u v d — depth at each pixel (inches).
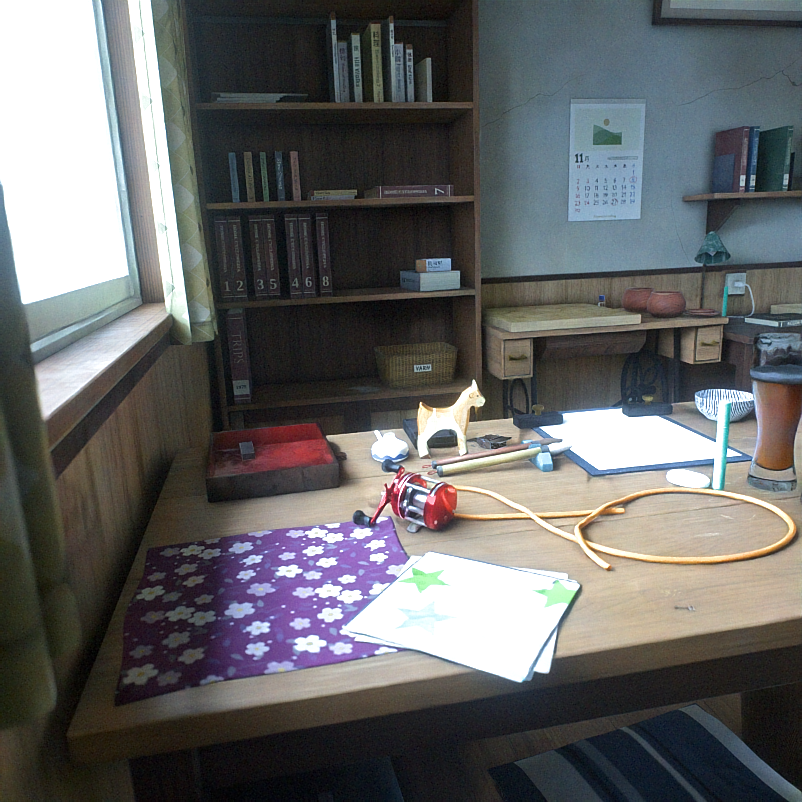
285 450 46.59
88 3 52.53
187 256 51.93
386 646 24.39
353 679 22.71
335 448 47.39
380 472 42.28
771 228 109.93
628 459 42.41
